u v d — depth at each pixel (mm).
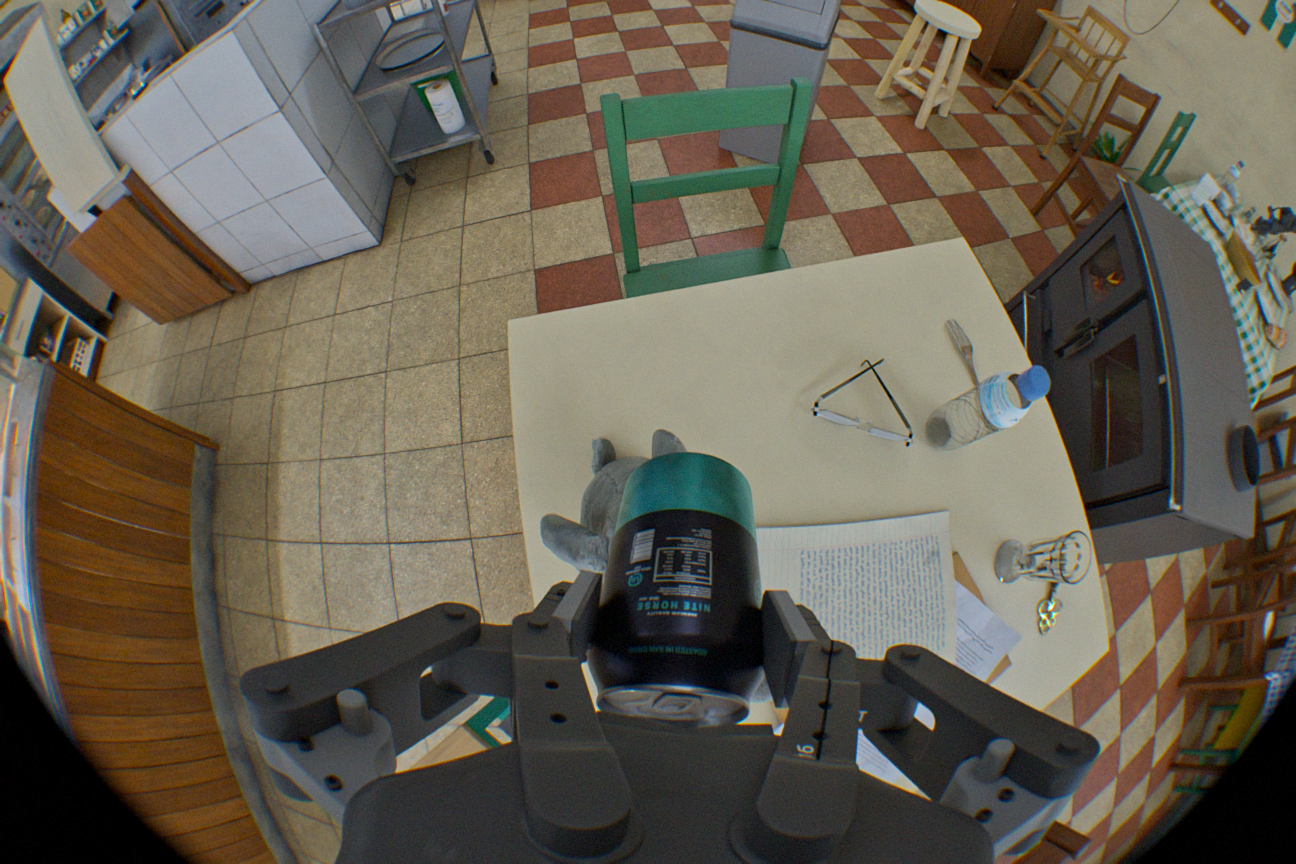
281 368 1333
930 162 1851
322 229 1458
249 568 906
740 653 92
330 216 1419
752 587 118
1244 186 803
